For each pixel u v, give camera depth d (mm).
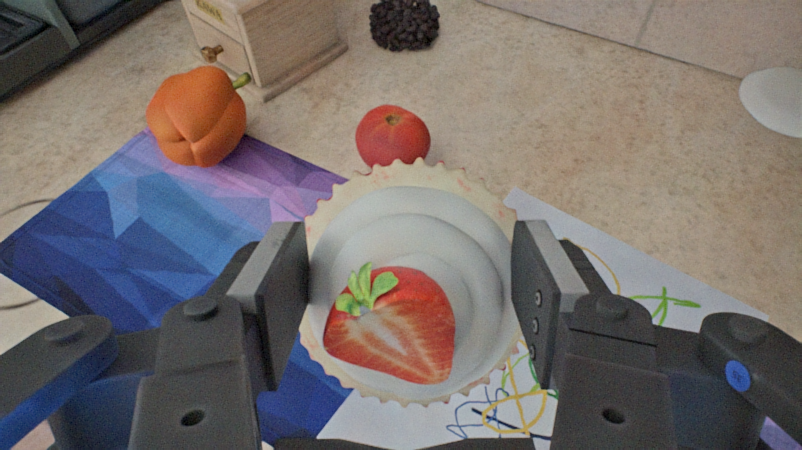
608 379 60
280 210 433
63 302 381
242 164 465
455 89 532
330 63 557
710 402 77
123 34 585
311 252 136
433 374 117
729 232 425
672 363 78
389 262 116
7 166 463
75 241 412
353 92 528
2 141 482
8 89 501
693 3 513
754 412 76
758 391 68
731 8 500
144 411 56
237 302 86
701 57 547
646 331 77
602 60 563
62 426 77
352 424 326
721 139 491
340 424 325
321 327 125
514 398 339
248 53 483
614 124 502
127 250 408
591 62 561
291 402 337
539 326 100
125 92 525
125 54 563
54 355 73
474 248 122
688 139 491
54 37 520
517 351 139
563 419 54
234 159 469
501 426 329
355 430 324
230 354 73
